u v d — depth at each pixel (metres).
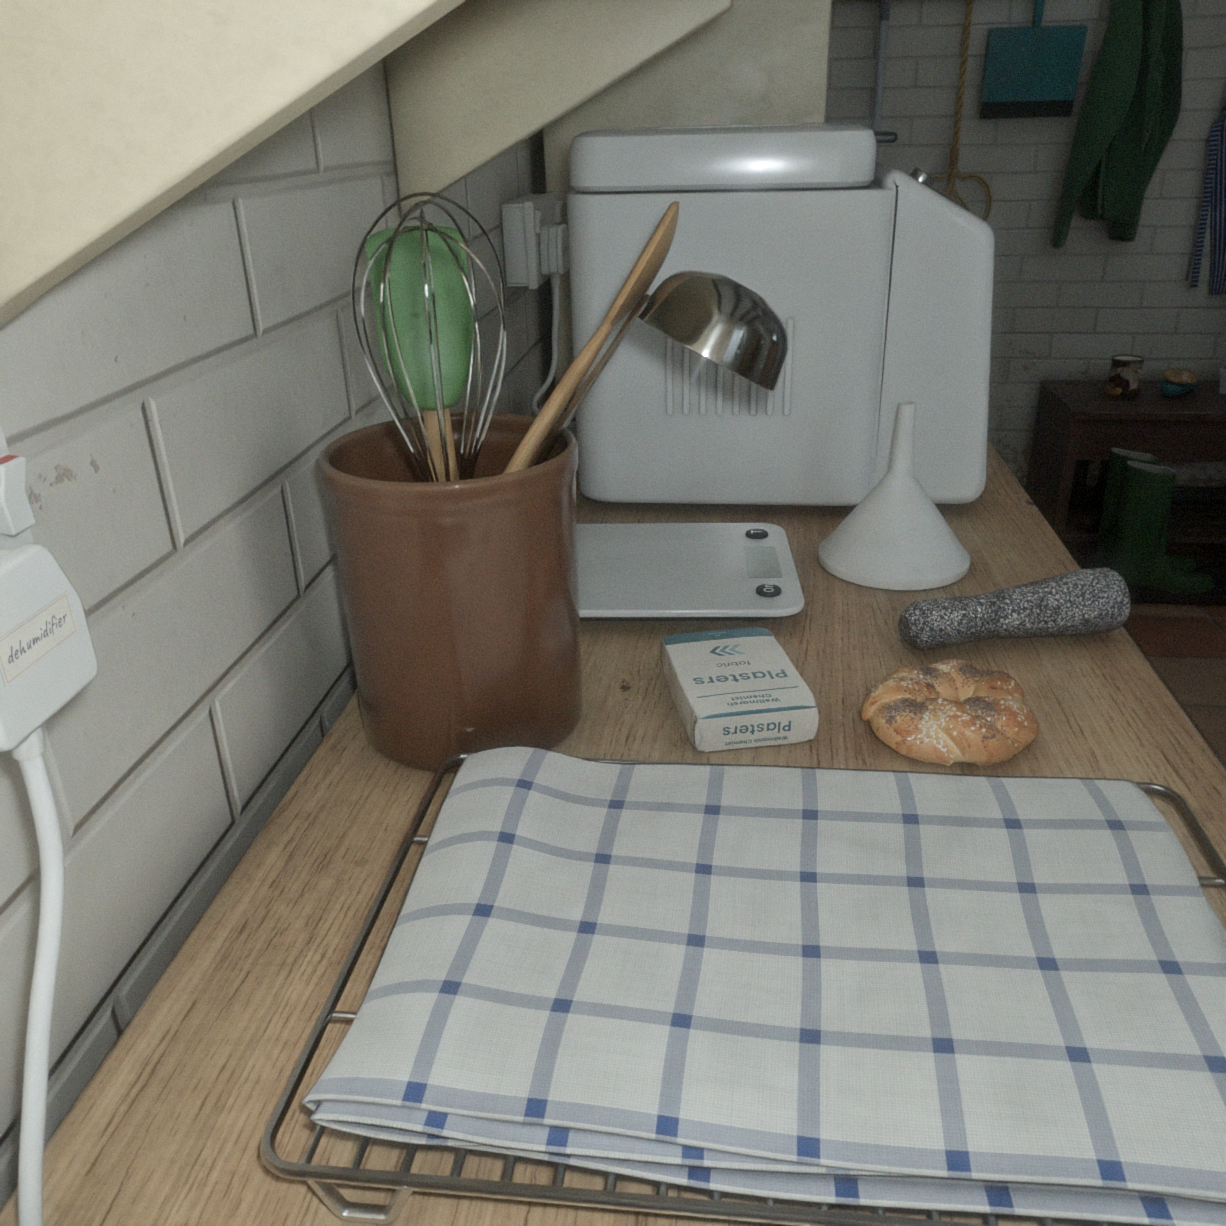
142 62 0.286
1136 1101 0.341
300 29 0.278
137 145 0.295
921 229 0.818
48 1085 0.401
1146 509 2.755
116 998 0.444
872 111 2.981
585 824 0.483
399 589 0.527
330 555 0.663
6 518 0.313
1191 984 0.385
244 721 0.553
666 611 0.715
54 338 0.392
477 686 0.549
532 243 1.099
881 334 0.856
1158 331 3.144
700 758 0.582
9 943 0.377
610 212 0.835
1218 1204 0.315
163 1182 0.356
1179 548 3.191
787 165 0.806
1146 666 0.665
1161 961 0.396
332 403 0.659
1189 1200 0.317
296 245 0.600
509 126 0.740
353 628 0.565
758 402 0.886
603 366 0.557
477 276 1.005
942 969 0.398
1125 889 0.433
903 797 0.498
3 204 0.306
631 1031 0.372
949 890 0.438
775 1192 0.322
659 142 0.811
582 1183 0.352
